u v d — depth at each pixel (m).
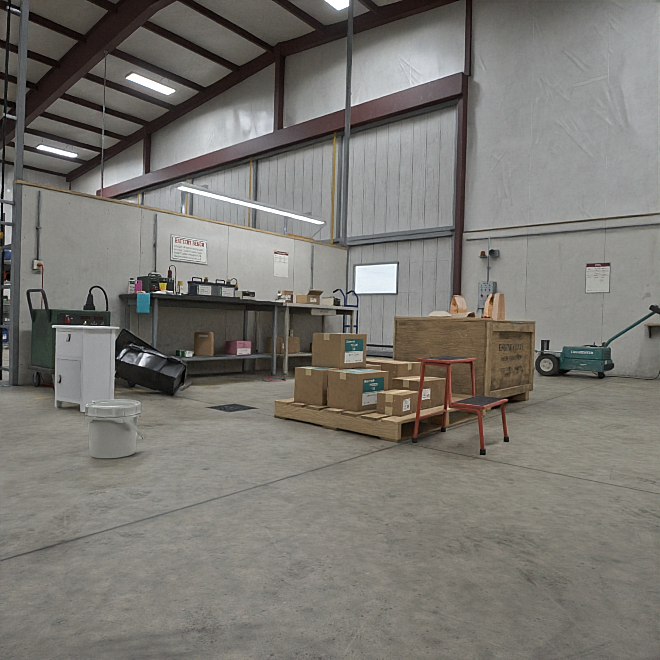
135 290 5.369
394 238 10.423
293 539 1.567
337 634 1.087
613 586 1.318
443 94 9.536
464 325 4.135
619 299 7.780
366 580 1.325
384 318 10.672
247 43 12.470
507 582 1.331
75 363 3.560
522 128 8.826
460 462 2.520
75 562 1.367
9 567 1.323
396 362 3.983
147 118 16.247
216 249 6.430
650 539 1.625
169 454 2.508
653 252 7.483
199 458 2.454
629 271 7.691
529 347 4.763
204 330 6.336
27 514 1.685
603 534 1.660
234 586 1.274
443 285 9.782
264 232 7.019
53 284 4.959
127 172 17.819
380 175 10.752
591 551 1.529
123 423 2.417
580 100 8.204
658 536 1.650
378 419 3.018
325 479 2.185
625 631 1.116
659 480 2.284
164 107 15.258
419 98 9.875
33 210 4.795
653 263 7.482
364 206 11.025
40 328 4.514
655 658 1.022
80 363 3.532
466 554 1.493
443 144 9.789
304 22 11.447
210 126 14.631
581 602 1.237
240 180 13.755
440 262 9.826
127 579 1.289
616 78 7.849
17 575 1.283
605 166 7.964
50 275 4.935
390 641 1.067
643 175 7.615
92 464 2.291
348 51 8.344
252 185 13.423
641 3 7.623
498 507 1.896
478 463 2.509
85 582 1.265
